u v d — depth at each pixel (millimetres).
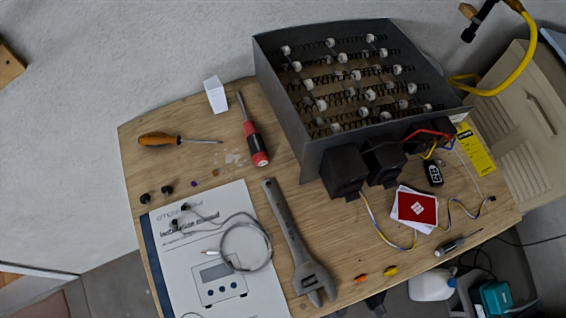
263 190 501
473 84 829
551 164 513
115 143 576
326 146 394
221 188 498
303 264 464
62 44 274
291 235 476
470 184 514
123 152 513
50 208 670
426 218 479
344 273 479
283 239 487
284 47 454
